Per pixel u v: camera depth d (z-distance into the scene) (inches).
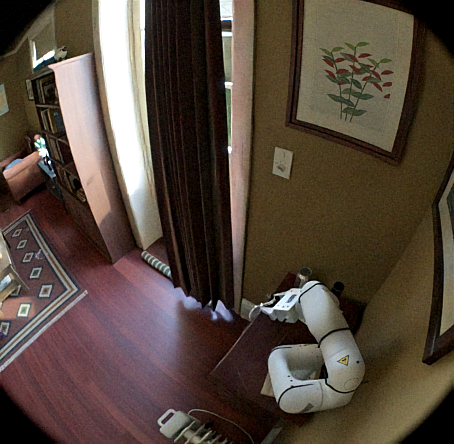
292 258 47.02
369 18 17.08
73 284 77.89
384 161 25.97
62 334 62.62
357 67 22.00
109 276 82.16
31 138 111.53
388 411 10.67
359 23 18.26
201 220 51.01
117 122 60.82
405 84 19.37
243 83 32.45
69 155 71.63
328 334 18.11
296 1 20.19
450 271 12.39
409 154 24.01
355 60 21.60
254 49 28.39
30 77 51.67
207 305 75.21
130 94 59.82
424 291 17.00
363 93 23.48
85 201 76.37
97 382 52.86
